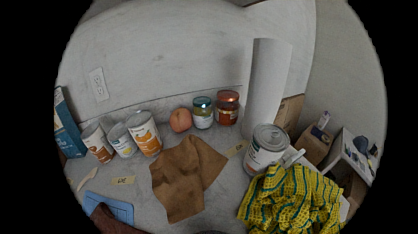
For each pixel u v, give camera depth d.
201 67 0.342
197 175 0.187
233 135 0.324
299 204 0.103
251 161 0.183
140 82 0.261
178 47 0.269
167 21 0.206
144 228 0.073
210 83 0.391
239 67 0.413
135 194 0.129
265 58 0.179
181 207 0.126
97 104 0.189
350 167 0.384
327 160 0.524
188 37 0.266
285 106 0.718
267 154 0.148
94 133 0.124
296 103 0.833
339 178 0.492
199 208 0.128
